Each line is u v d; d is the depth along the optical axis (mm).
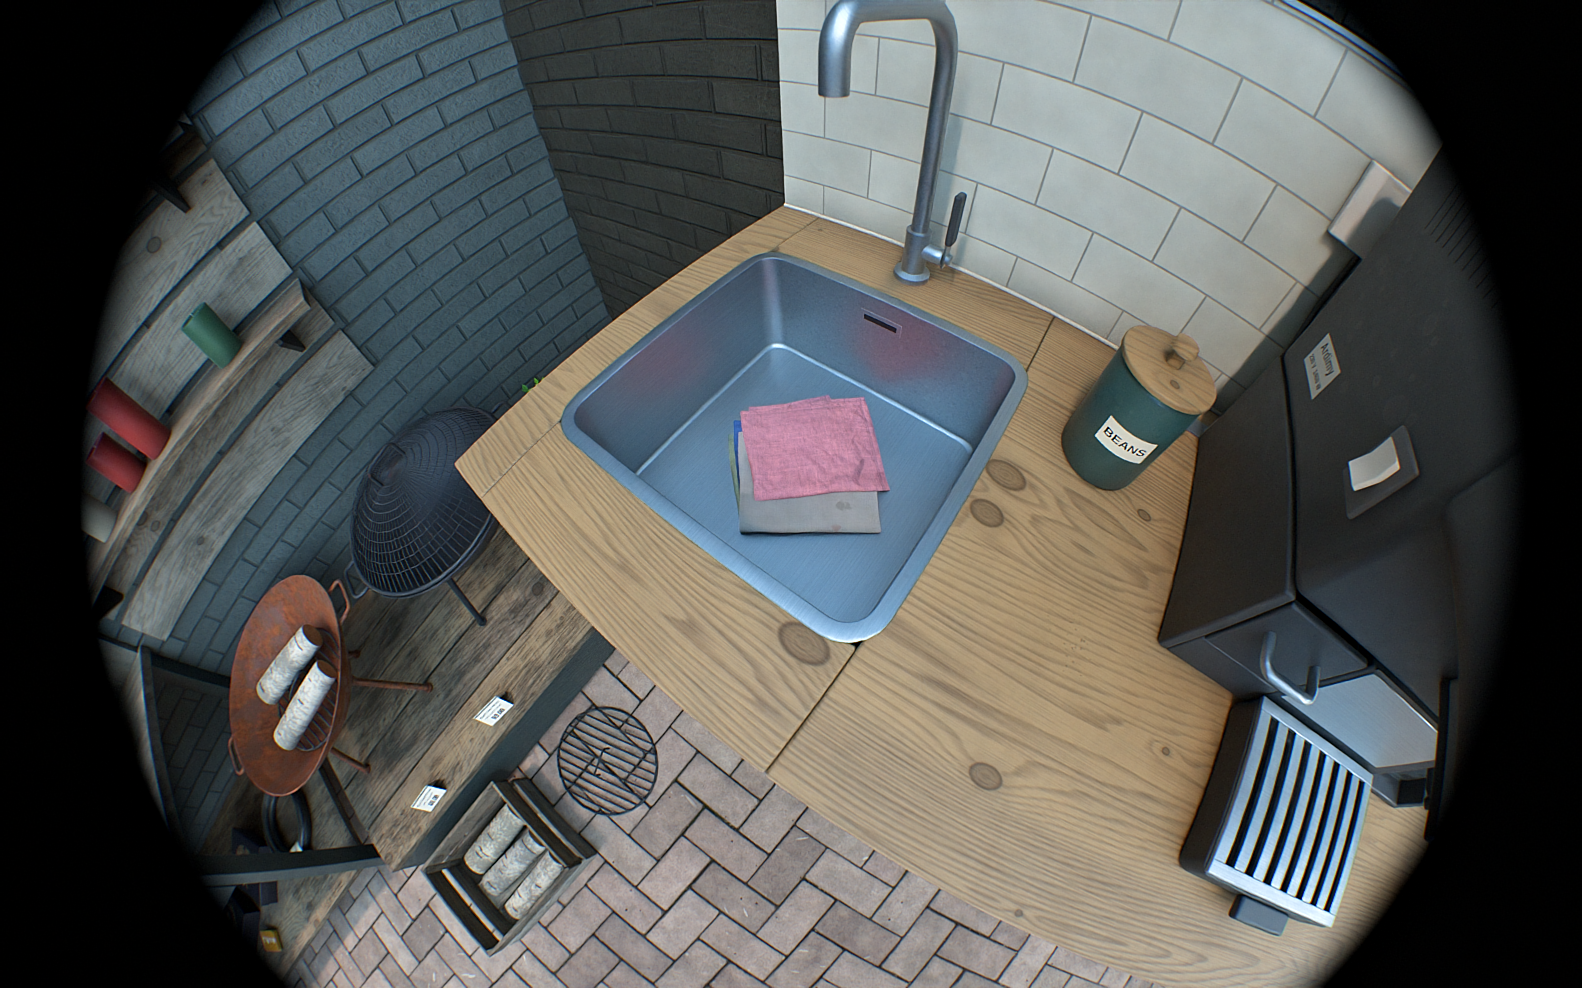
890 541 552
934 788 279
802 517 552
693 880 893
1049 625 335
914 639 336
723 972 756
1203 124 252
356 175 558
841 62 220
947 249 491
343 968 538
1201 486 372
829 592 522
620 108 676
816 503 562
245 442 570
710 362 618
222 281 403
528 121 811
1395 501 122
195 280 350
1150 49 233
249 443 580
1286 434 252
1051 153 377
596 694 1133
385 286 753
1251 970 148
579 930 788
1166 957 180
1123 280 430
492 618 1008
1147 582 348
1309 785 200
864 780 284
